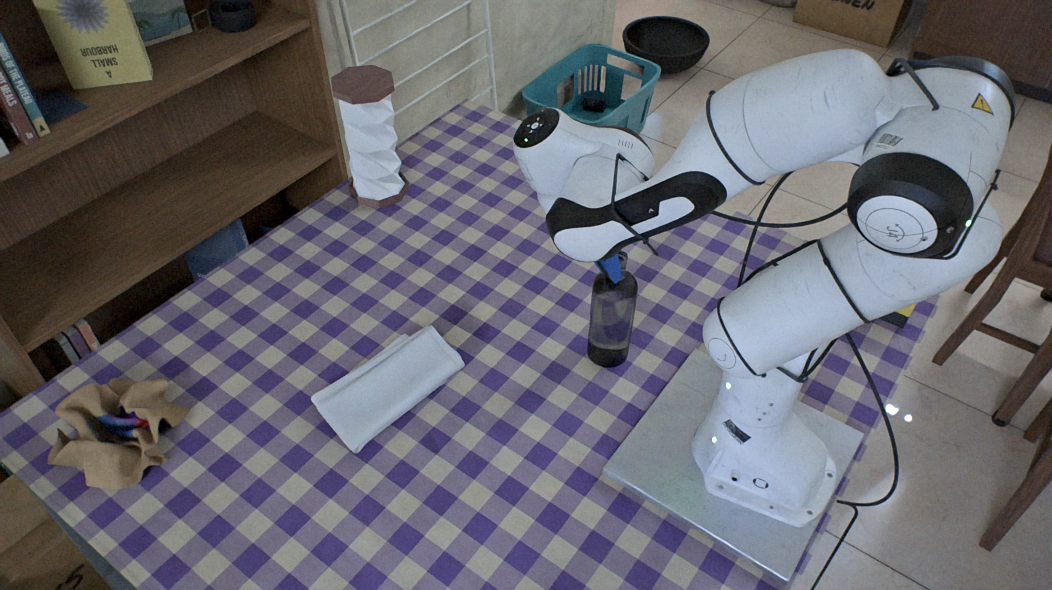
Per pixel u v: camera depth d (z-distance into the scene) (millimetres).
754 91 784
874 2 3591
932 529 1976
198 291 1540
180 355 1426
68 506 1214
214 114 1878
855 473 2086
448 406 1352
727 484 1220
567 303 1526
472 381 1390
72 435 1305
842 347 1454
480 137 1914
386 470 1263
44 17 1333
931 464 2108
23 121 1287
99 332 1877
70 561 1674
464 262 1604
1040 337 2429
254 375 1395
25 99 1280
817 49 3673
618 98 3255
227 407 1346
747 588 1133
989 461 2117
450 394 1370
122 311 1905
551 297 1537
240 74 1889
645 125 3222
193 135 1855
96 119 1364
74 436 1303
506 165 1836
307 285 1554
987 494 2047
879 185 690
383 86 1559
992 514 2007
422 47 2414
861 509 2013
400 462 1273
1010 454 2133
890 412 2226
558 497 1232
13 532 1509
